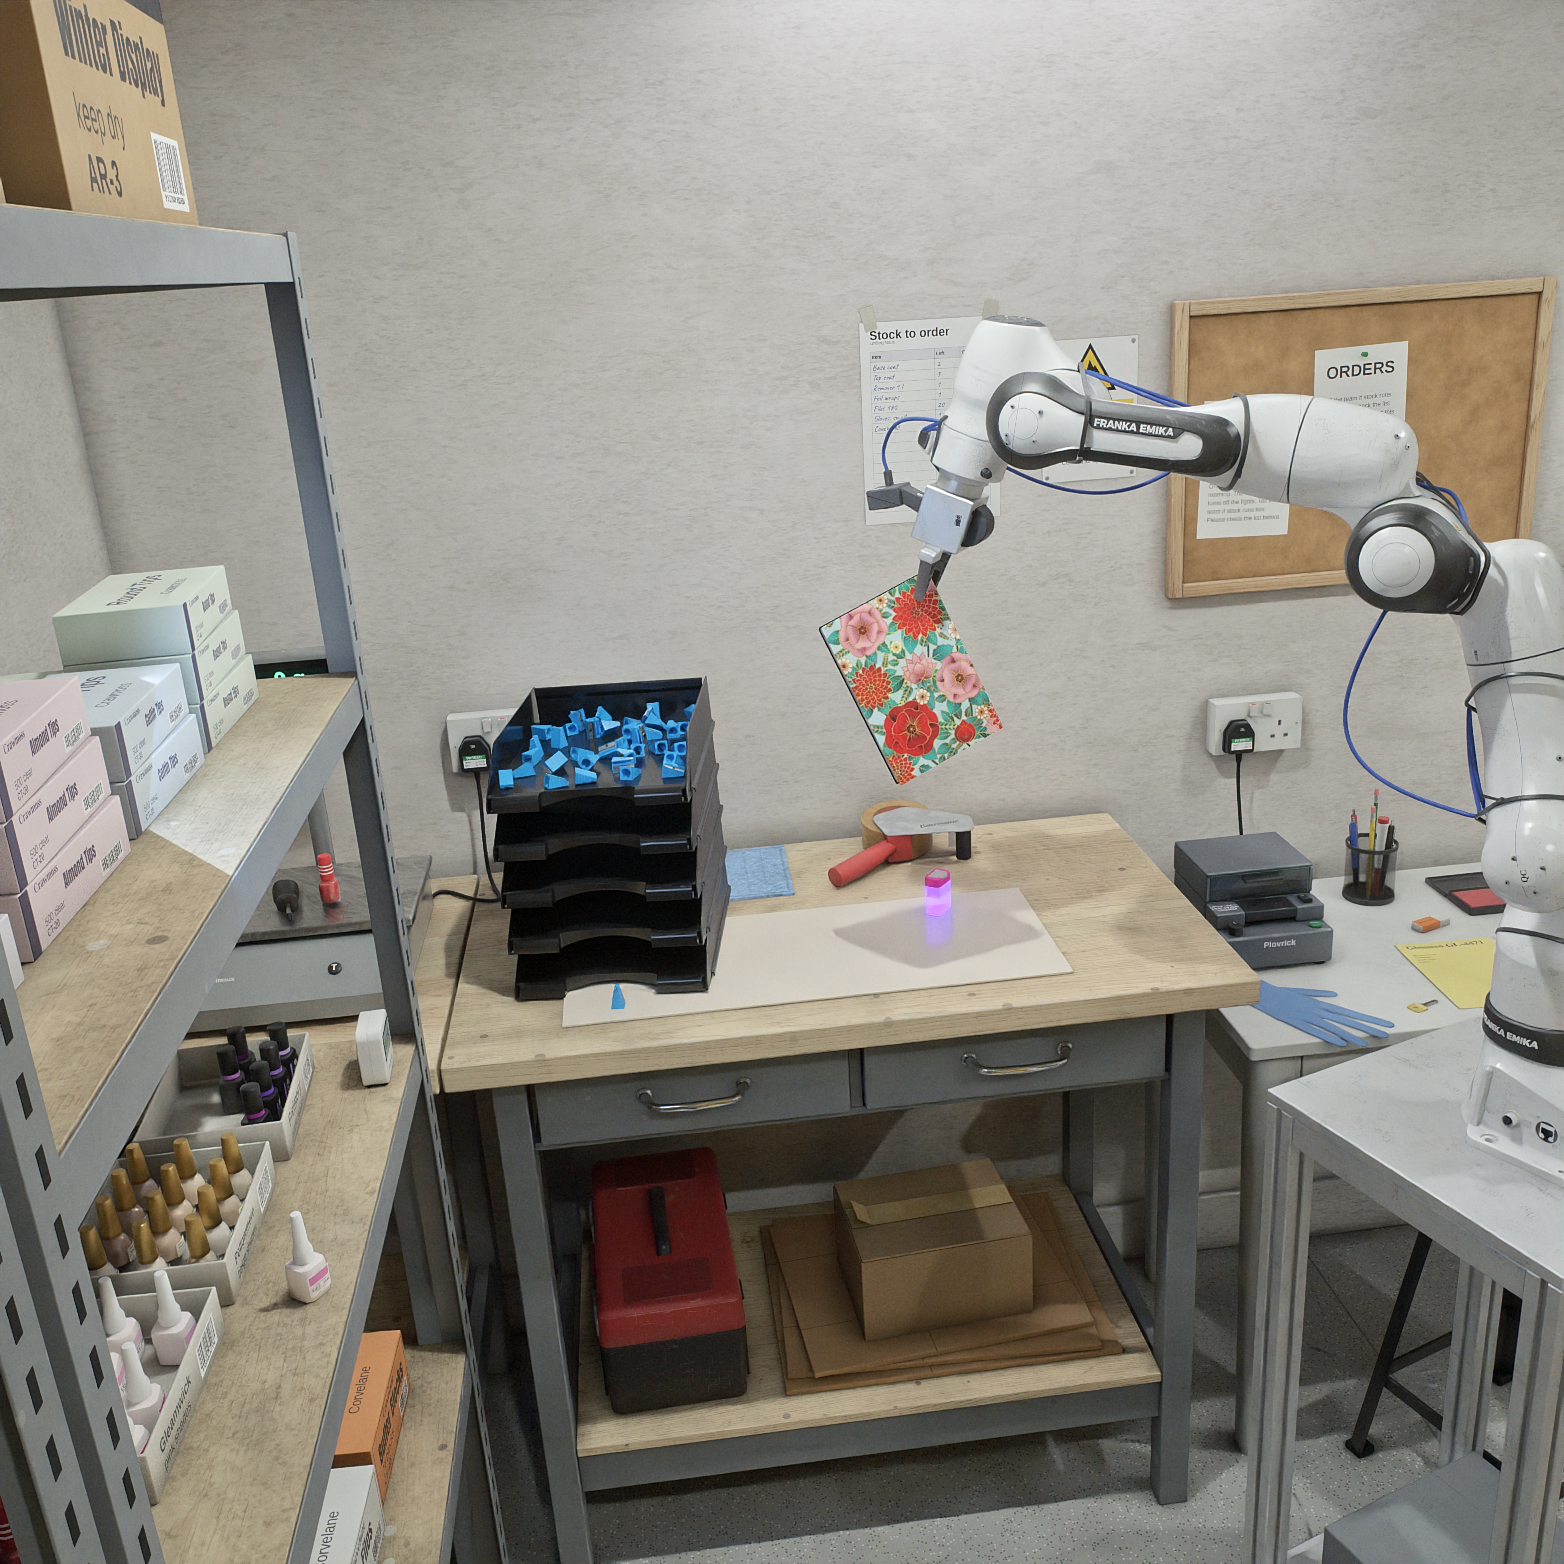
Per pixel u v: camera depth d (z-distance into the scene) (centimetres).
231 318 209.7
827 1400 213.9
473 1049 183.8
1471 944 227.9
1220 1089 269.0
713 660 233.2
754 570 229.3
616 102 206.0
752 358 219.0
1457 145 219.8
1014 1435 238.0
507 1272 265.5
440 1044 185.9
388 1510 162.1
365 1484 154.6
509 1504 231.1
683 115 207.4
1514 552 143.3
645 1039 183.4
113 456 213.9
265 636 224.6
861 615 176.2
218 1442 113.0
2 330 187.9
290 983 192.1
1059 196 216.2
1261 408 149.9
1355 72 215.0
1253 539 234.7
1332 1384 244.0
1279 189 219.2
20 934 92.1
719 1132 260.8
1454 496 150.9
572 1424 207.0
